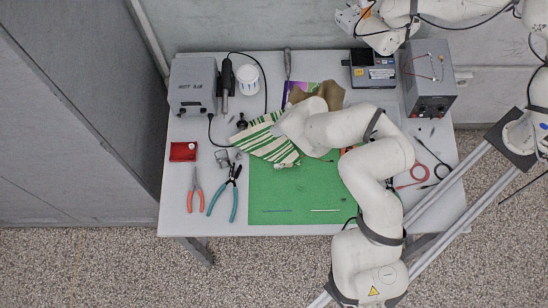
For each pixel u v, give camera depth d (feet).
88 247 7.044
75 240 7.093
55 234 7.137
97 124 3.966
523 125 4.489
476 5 3.584
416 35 5.351
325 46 5.547
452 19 3.782
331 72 5.368
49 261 6.965
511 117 4.946
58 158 4.379
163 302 6.689
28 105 3.388
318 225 4.625
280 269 6.851
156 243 7.050
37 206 5.937
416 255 6.244
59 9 3.304
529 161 4.731
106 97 4.175
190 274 6.848
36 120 3.621
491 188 4.640
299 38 5.396
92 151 4.224
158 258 6.955
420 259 4.365
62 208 6.031
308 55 5.473
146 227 7.157
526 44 5.514
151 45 5.418
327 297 4.245
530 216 7.096
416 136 5.007
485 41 5.460
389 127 3.171
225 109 4.870
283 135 4.967
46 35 3.119
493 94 6.658
